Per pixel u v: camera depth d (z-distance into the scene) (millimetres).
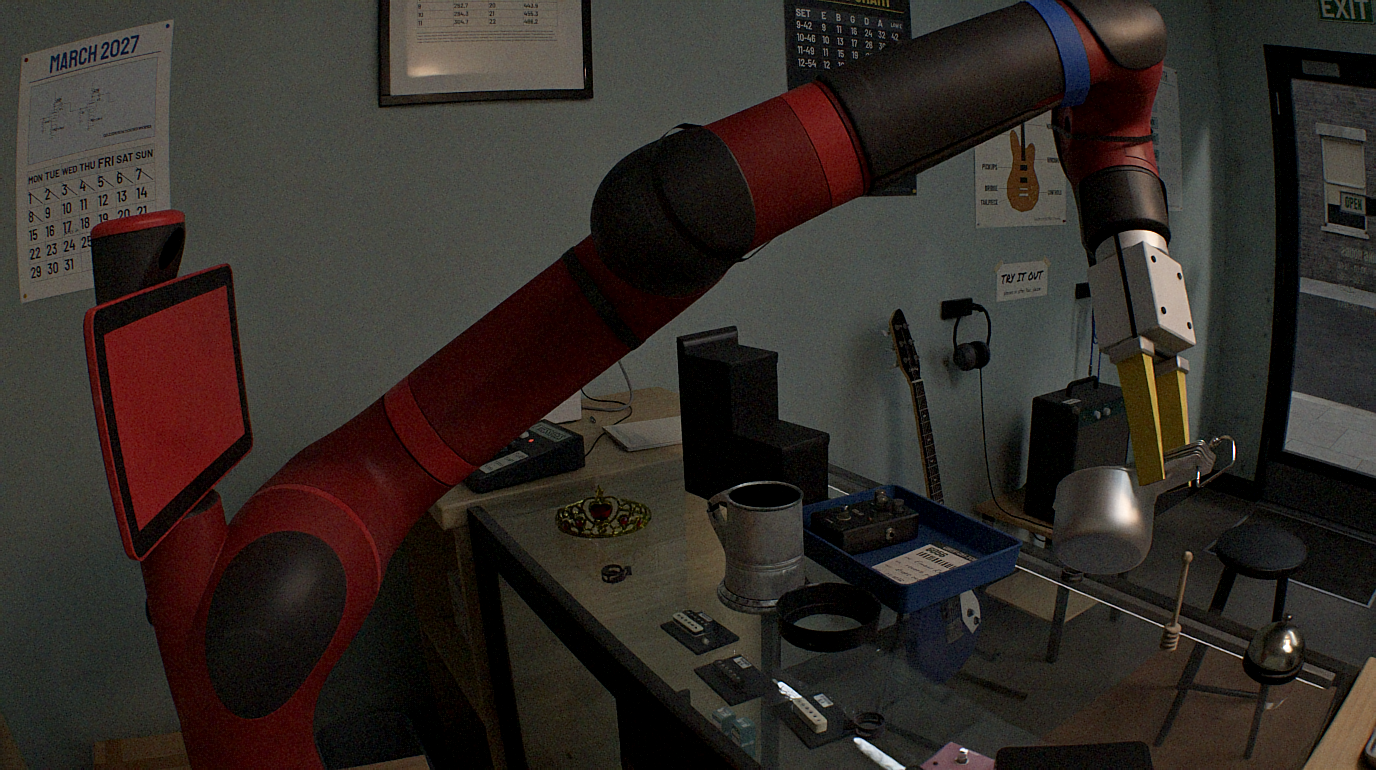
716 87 1885
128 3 1197
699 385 1226
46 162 1174
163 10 1246
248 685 530
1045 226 2563
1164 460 582
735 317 2021
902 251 2256
